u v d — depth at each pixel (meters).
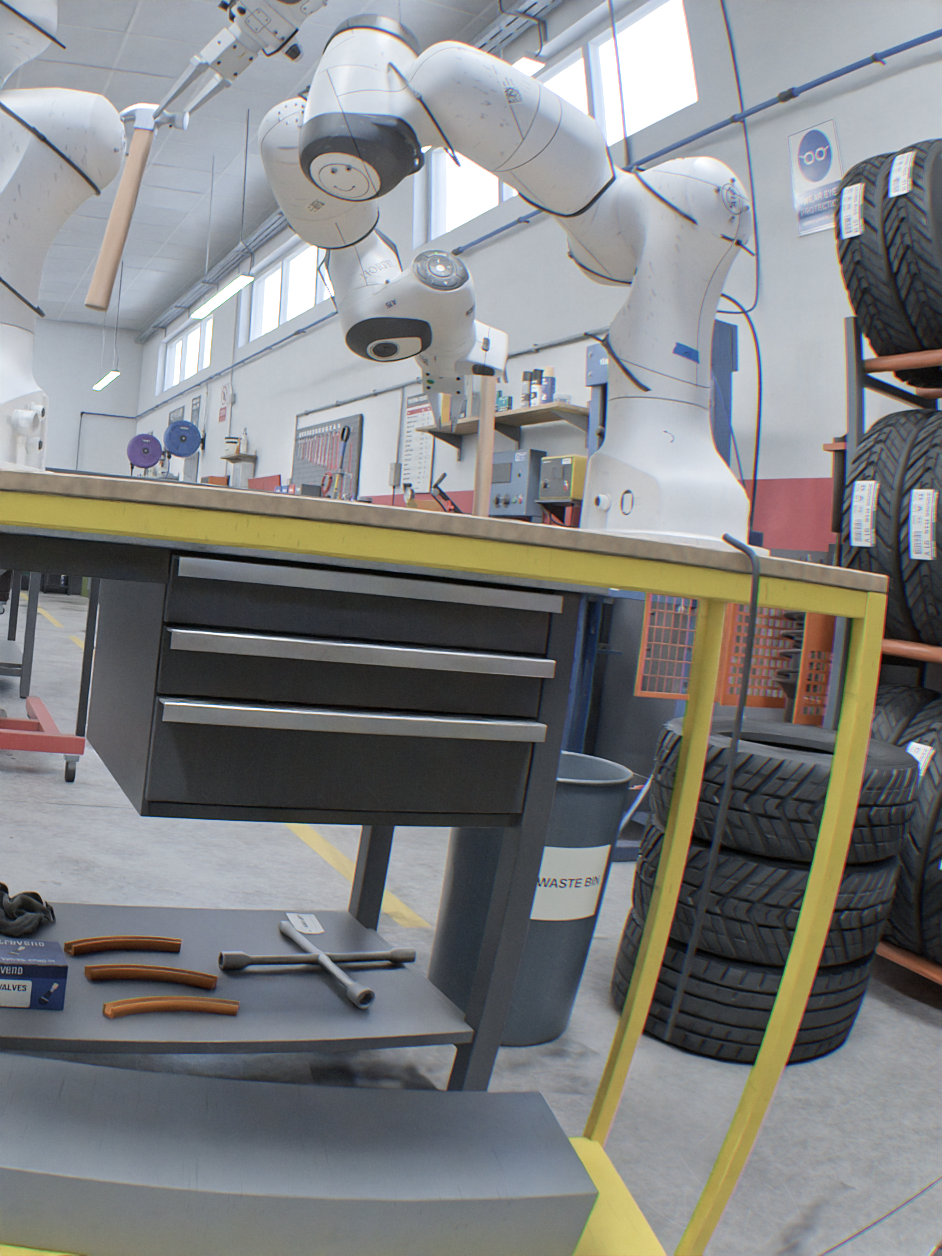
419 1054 1.722
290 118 1.008
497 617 1.401
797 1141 1.220
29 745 3.723
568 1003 1.754
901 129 2.139
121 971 1.628
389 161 0.897
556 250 4.555
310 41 5.796
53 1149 0.971
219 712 1.343
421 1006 1.548
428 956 2.220
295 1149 0.984
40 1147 0.973
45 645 8.325
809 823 1.492
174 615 1.365
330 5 5.280
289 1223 0.896
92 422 15.908
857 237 1.888
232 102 6.963
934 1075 1.277
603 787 1.688
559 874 1.699
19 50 0.968
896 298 1.821
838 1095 1.336
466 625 1.398
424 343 1.271
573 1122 1.429
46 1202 0.929
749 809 1.579
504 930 1.437
